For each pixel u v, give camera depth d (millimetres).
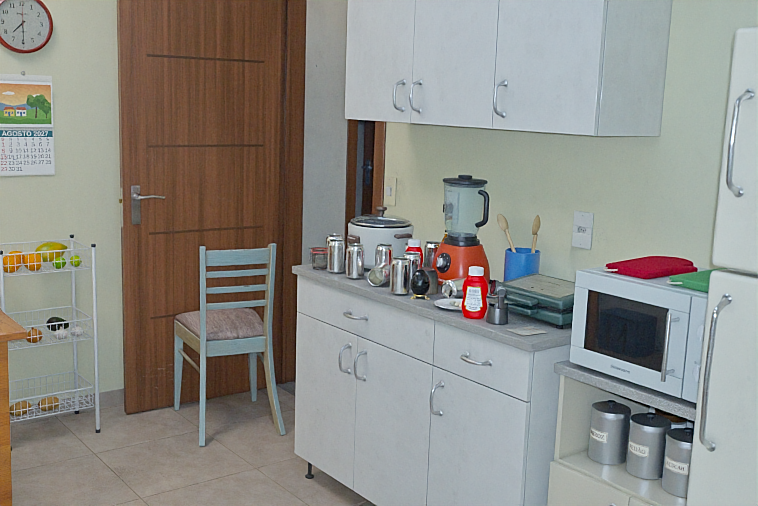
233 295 4283
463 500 2665
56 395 4023
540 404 2455
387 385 2925
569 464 2415
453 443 2680
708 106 2465
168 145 3961
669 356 2112
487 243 3216
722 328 1681
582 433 2496
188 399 4233
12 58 3672
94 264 3712
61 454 3608
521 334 2441
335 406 3188
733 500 1692
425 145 3449
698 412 1739
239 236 4249
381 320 2922
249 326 3909
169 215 4020
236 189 4198
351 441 3124
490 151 3165
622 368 2226
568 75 2462
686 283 2125
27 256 3595
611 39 2387
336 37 4642
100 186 3991
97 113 3928
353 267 3096
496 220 3170
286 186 4394
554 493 2445
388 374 2916
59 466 3493
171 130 3958
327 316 3182
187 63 3950
